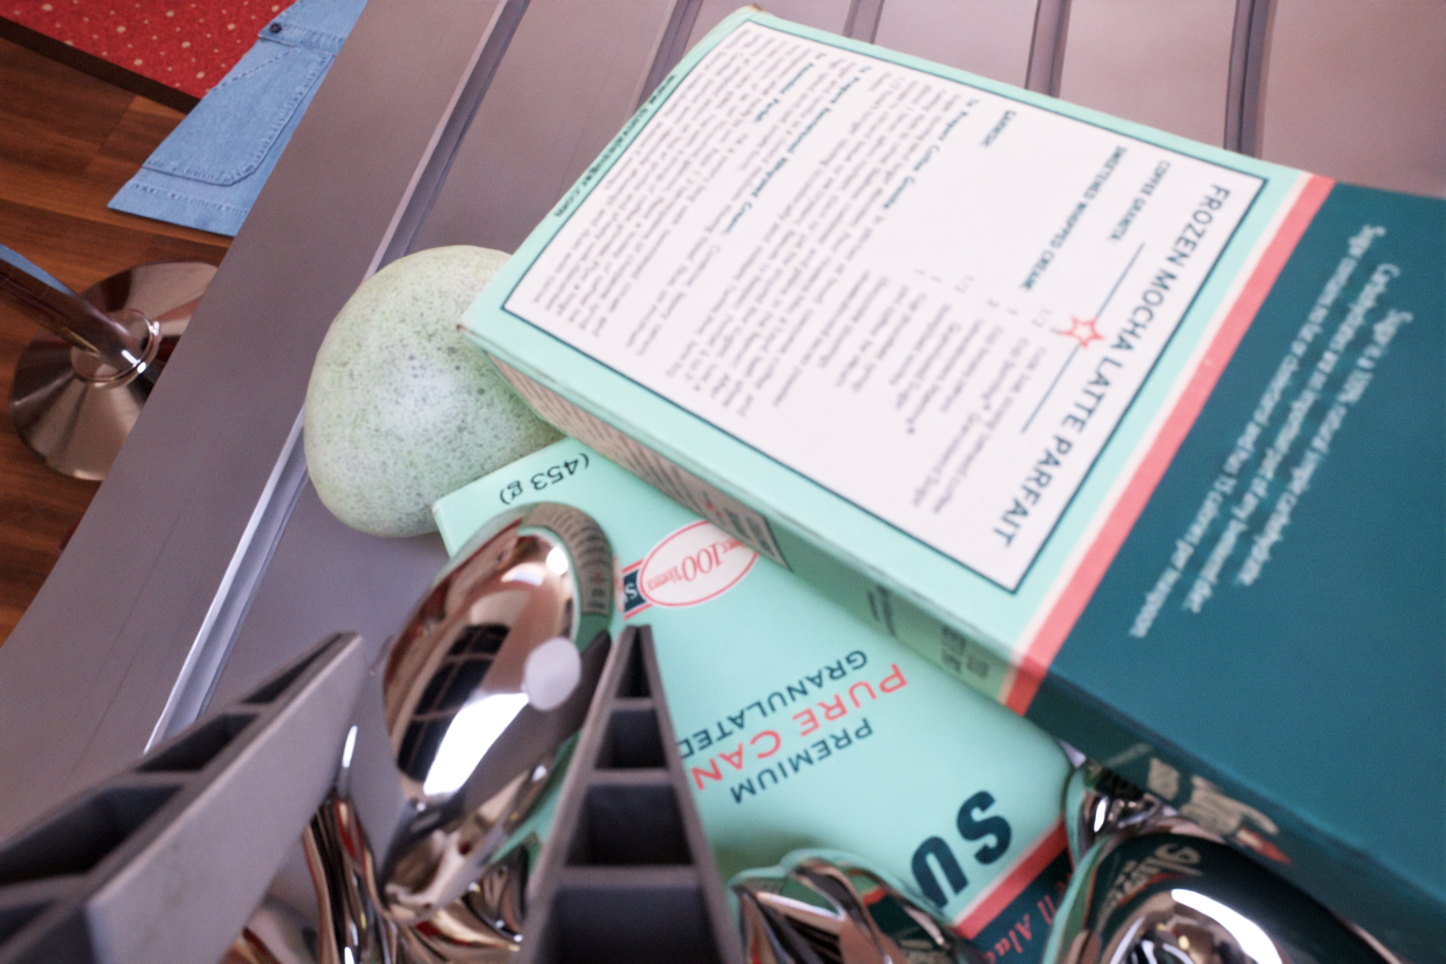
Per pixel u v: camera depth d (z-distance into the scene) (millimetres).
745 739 159
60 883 83
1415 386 112
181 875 90
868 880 124
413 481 181
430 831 111
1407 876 93
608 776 94
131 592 227
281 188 276
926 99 150
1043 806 154
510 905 127
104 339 991
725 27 169
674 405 137
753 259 142
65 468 1021
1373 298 117
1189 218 128
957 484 120
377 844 111
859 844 152
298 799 113
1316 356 116
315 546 228
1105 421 119
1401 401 112
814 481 126
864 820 154
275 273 263
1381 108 254
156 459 242
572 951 81
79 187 1227
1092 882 124
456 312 185
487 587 125
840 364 131
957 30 279
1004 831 152
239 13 1341
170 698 215
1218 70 265
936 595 116
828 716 160
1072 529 114
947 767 156
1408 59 259
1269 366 117
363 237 265
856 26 299
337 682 125
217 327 257
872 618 145
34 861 91
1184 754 102
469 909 127
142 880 85
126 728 213
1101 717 108
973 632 114
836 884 123
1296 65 262
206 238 1175
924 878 150
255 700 116
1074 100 264
